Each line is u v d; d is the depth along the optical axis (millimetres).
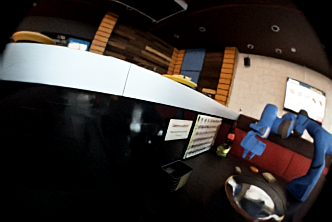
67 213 185
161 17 1802
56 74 124
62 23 1728
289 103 1515
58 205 163
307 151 393
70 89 164
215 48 2866
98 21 2355
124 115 263
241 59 2555
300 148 470
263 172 477
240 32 1702
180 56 3890
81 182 219
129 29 2565
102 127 233
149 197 251
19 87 77
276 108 374
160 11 1594
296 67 1289
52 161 158
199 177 393
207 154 638
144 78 246
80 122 196
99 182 259
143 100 286
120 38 2528
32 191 100
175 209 226
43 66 100
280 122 363
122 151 287
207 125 559
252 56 2294
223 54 2684
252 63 2306
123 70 209
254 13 954
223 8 1239
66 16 1620
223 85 2688
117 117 252
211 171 452
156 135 354
